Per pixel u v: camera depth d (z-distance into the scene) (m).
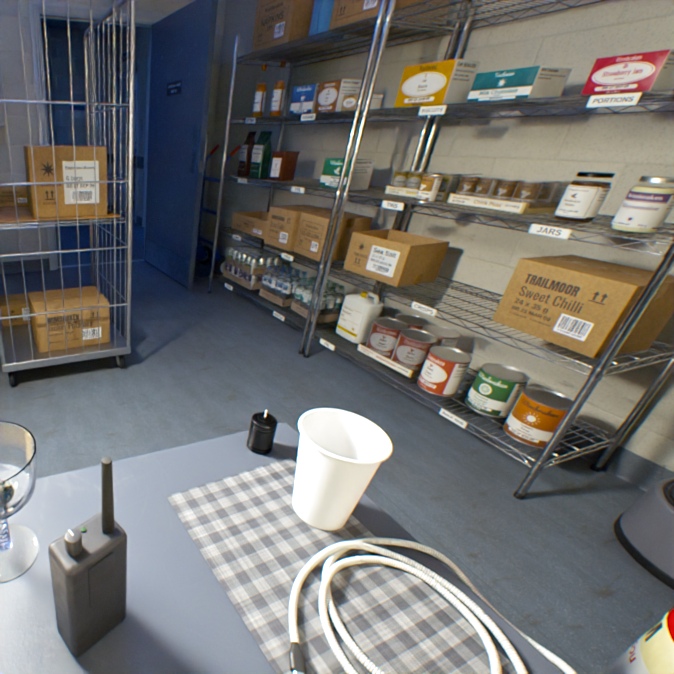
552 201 1.571
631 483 1.608
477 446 1.797
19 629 0.367
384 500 1.523
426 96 1.726
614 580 1.253
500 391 1.657
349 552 0.436
